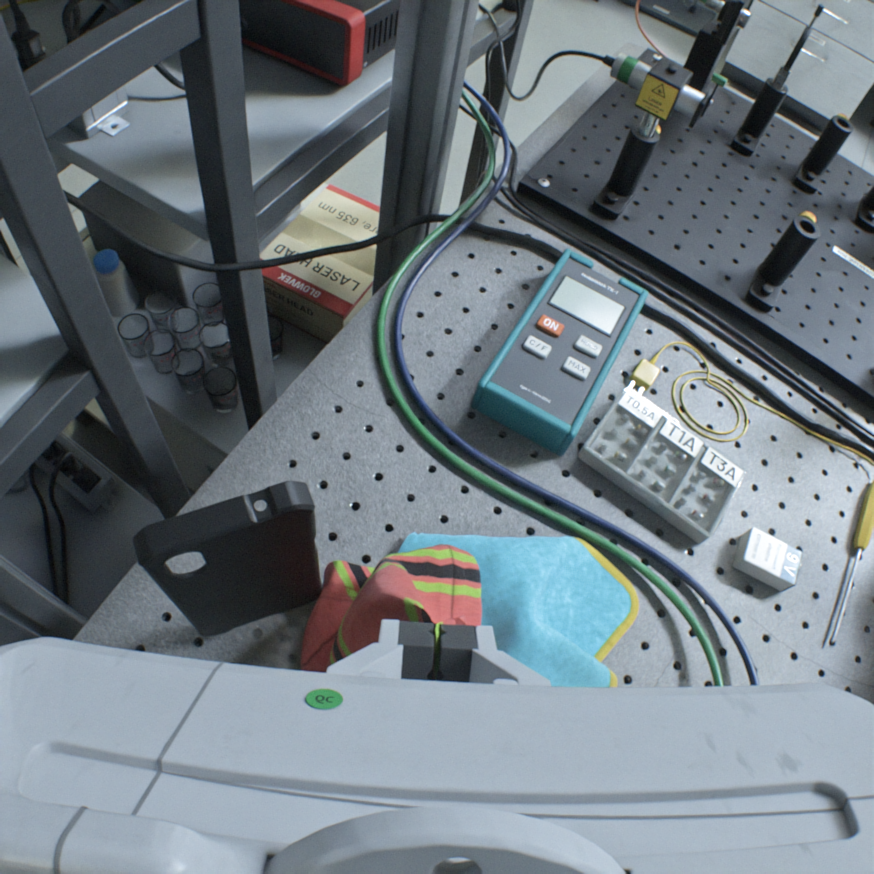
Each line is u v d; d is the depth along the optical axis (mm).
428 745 120
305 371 479
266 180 571
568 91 2152
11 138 290
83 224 1658
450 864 89
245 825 98
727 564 449
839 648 429
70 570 856
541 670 385
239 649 388
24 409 440
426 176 600
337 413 467
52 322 473
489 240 556
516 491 456
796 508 476
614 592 430
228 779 108
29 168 311
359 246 558
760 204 607
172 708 123
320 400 470
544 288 497
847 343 539
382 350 487
